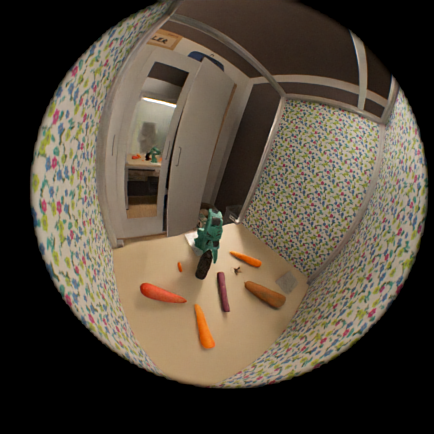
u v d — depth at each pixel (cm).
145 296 22.4
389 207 12.3
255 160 171.0
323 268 43.2
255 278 47.6
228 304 31.2
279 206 69.5
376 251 11.4
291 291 41.3
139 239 114.0
